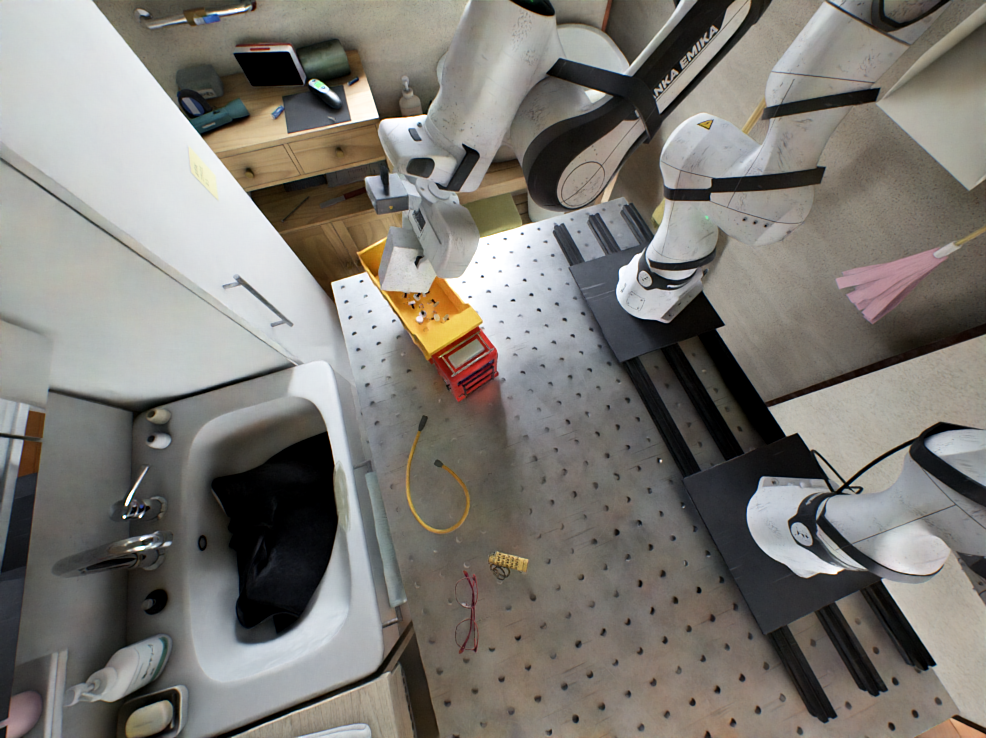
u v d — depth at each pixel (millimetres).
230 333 759
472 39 315
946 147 607
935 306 735
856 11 373
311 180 1418
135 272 556
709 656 647
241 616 820
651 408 789
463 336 714
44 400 566
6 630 449
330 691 697
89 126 491
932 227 705
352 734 646
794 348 1059
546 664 644
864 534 489
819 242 908
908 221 736
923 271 684
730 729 611
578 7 1330
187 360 796
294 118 1100
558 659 647
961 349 682
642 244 932
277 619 856
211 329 729
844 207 835
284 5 1085
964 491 377
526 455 776
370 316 901
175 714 680
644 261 746
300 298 1091
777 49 870
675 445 752
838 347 940
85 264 518
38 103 426
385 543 828
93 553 568
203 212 706
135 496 825
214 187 776
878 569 486
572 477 760
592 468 766
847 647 626
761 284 1100
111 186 497
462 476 762
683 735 608
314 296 1231
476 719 617
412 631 991
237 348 814
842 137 799
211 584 814
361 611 741
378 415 810
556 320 894
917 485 421
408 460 767
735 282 1190
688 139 547
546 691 630
